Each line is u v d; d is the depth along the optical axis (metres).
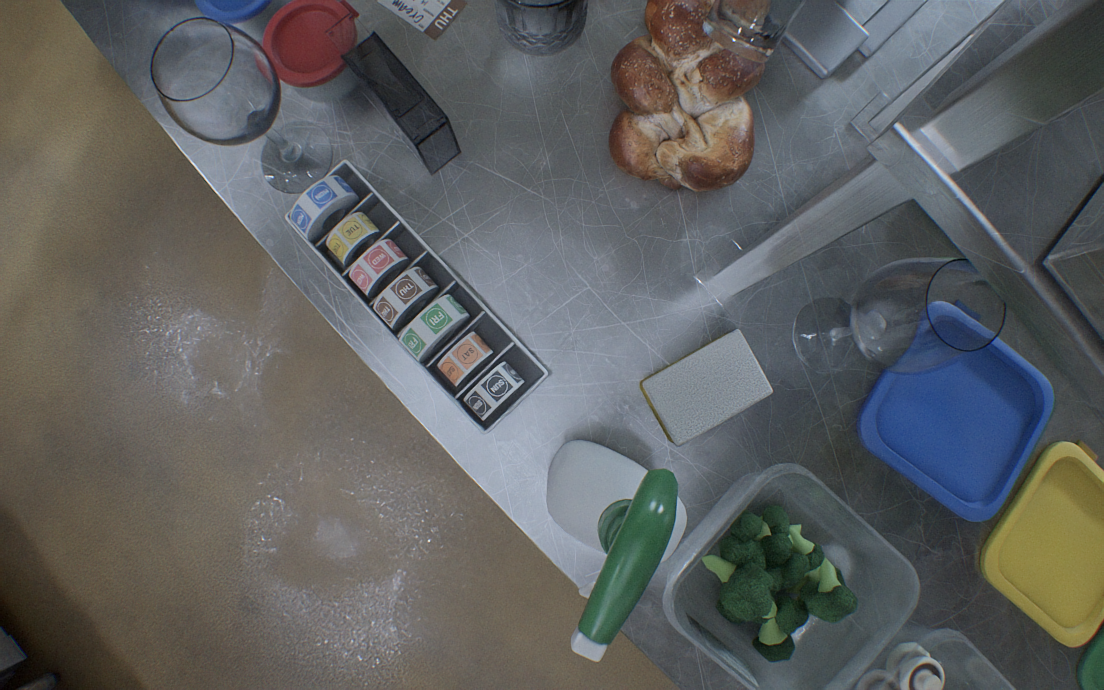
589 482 0.436
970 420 0.610
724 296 0.619
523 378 0.612
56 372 1.514
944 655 0.594
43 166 1.556
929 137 0.253
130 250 1.538
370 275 0.573
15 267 1.535
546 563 1.483
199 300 1.528
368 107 0.636
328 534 1.487
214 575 1.478
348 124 0.634
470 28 0.642
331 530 1.488
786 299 0.621
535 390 0.615
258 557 1.482
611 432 0.612
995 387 0.612
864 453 0.610
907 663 0.546
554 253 0.625
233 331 1.522
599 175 0.630
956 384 0.613
